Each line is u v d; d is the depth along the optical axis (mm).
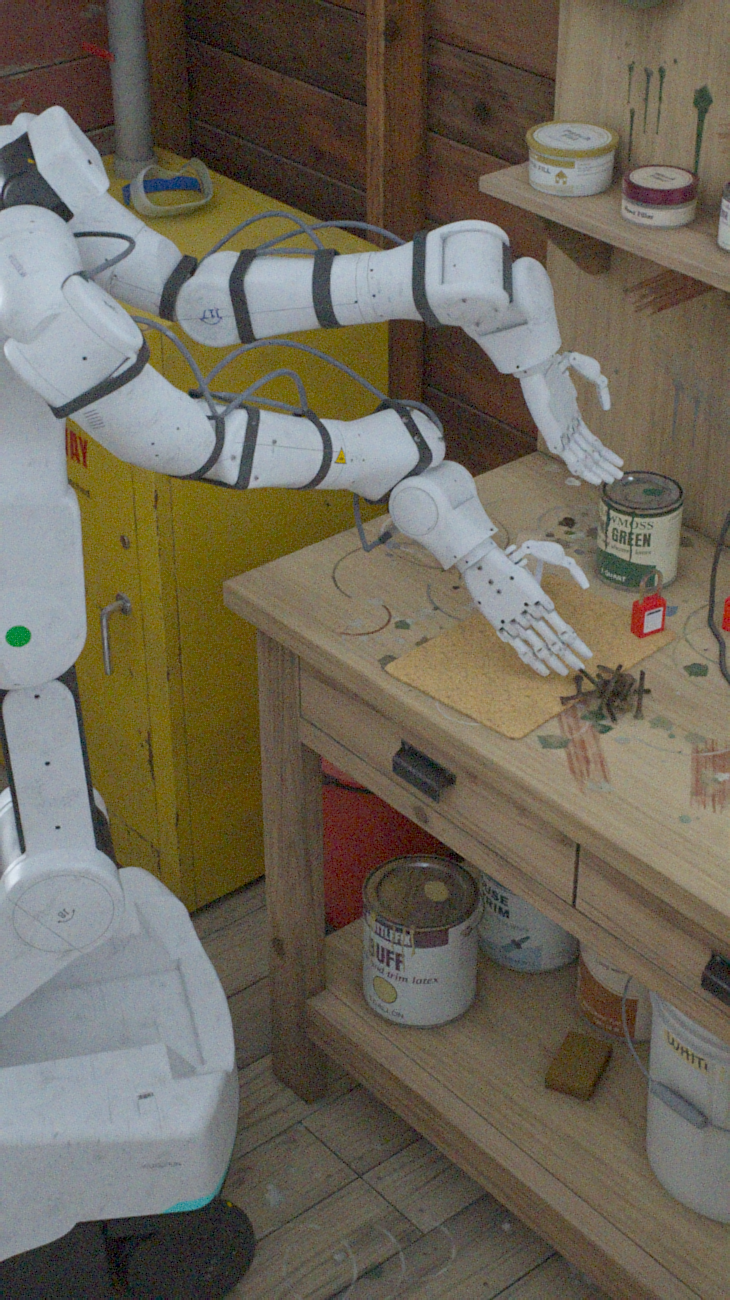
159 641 3172
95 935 2610
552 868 2412
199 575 3149
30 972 2619
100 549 3211
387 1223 2951
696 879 2195
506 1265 2889
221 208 3257
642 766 2362
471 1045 2941
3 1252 2650
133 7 3212
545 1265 2889
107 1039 2836
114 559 3187
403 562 2740
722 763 2367
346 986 3042
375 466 2379
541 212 2589
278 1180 3018
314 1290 2852
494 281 2297
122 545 3145
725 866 2213
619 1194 2711
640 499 2640
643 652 2552
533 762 2368
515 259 3043
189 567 3128
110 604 3199
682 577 2709
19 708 2437
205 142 3545
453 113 3028
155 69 3460
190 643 3201
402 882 2951
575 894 2405
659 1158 2705
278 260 2380
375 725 2595
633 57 2578
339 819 3291
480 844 2511
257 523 3182
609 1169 2747
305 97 3283
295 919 2951
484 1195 3000
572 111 2695
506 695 2474
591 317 2811
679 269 2442
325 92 3242
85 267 2386
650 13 2530
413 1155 3059
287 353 3067
